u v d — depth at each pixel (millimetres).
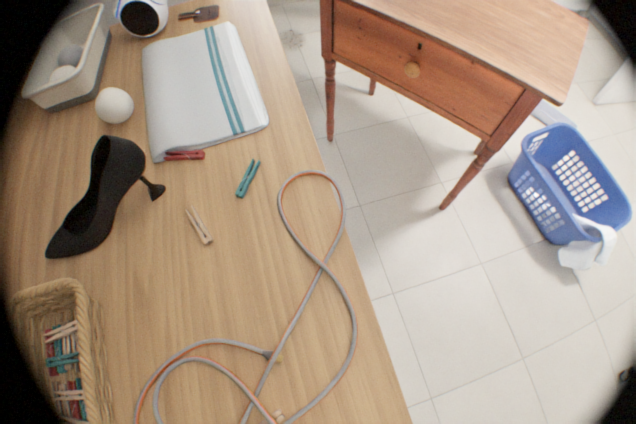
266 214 465
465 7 798
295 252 442
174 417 355
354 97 1730
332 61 1115
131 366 377
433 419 1104
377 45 928
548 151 1477
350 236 1399
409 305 1278
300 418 358
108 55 622
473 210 1451
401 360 1193
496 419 1095
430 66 870
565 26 790
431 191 1492
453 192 1281
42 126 545
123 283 422
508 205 1462
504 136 889
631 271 1320
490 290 1300
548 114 1688
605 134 1657
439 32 746
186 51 604
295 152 510
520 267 1339
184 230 455
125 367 377
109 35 625
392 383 374
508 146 1603
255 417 358
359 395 369
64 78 476
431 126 1650
